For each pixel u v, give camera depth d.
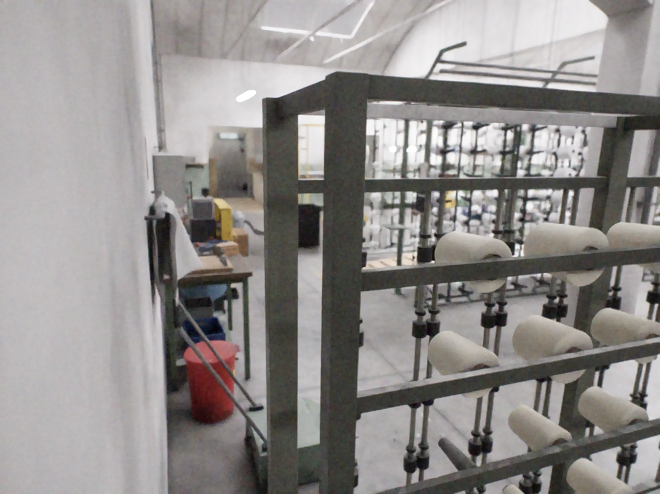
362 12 10.002
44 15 0.398
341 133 0.774
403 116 1.347
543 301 5.434
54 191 0.394
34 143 0.342
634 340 1.253
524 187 1.559
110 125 0.847
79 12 0.582
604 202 1.700
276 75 11.264
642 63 3.539
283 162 1.244
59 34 0.455
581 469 1.480
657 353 1.238
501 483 2.473
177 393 3.297
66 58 0.482
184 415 3.034
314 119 11.836
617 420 1.321
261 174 13.219
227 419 2.999
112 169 0.833
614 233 1.303
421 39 10.309
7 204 0.276
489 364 1.081
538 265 1.018
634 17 3.576
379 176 12.835
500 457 2.681
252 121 11.314
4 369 0.255
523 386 3.485
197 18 9.516
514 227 8.016
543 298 5.543
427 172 4.709
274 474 1.460
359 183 0.806
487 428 1.777
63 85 0.458
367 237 9.017
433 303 1.554
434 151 4.904
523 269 1.006
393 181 1.383
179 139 10.831
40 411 0.315
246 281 3.332
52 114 0.404
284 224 1.285
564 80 4.934
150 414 1.433
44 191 0.362
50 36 0.416
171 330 3.223
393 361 3.850
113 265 0.760
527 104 0.902
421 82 0.814
